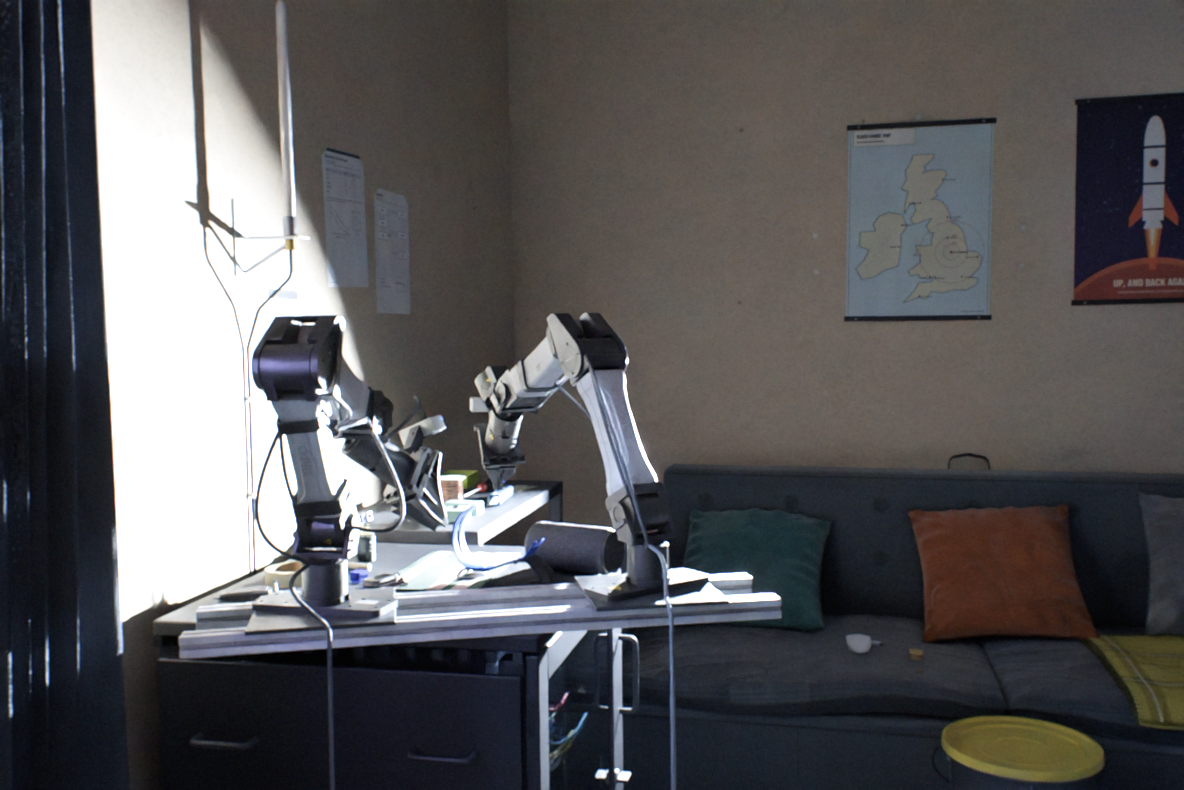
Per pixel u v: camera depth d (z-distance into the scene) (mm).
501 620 1608
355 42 2607
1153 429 3414
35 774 1419
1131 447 3430
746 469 3504
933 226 3502
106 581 1519
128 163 1795
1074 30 3388
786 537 3299
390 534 2332
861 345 3575
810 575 3220
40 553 1396
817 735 2763
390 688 1658
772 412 3648
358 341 2613
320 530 1625
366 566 2030
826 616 3334
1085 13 3378
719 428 3688
